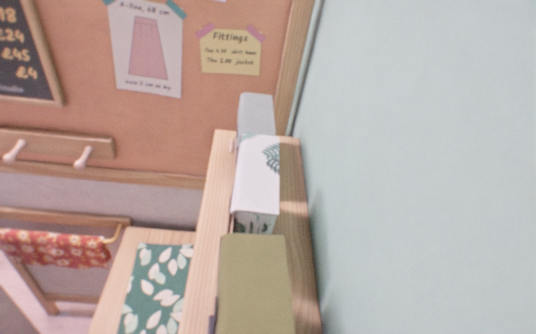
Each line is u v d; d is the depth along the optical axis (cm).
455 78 22.6
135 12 67.5
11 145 88.8
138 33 70.4
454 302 20.5
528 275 15.7
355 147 40.3
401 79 30.3
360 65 41.4
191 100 81.4
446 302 21.3
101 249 107.8
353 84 43.3
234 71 75.9
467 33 21.8
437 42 25.2
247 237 38.1
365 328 32.6
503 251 17.3
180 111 83.6
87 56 74.0
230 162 67.9
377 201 32.7
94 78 77.7
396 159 29.7
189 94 80.3
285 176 66.9
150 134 88.6
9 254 111.0
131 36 70.8
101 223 112.2
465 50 21.9
